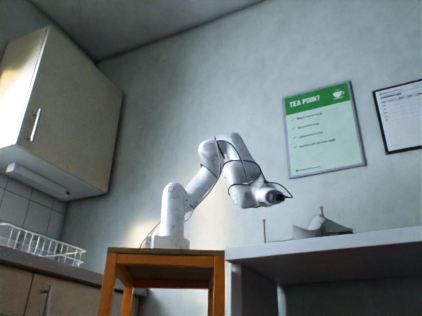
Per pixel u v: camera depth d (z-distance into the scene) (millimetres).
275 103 1929
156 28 2491
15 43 2061
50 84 1901
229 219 1755
